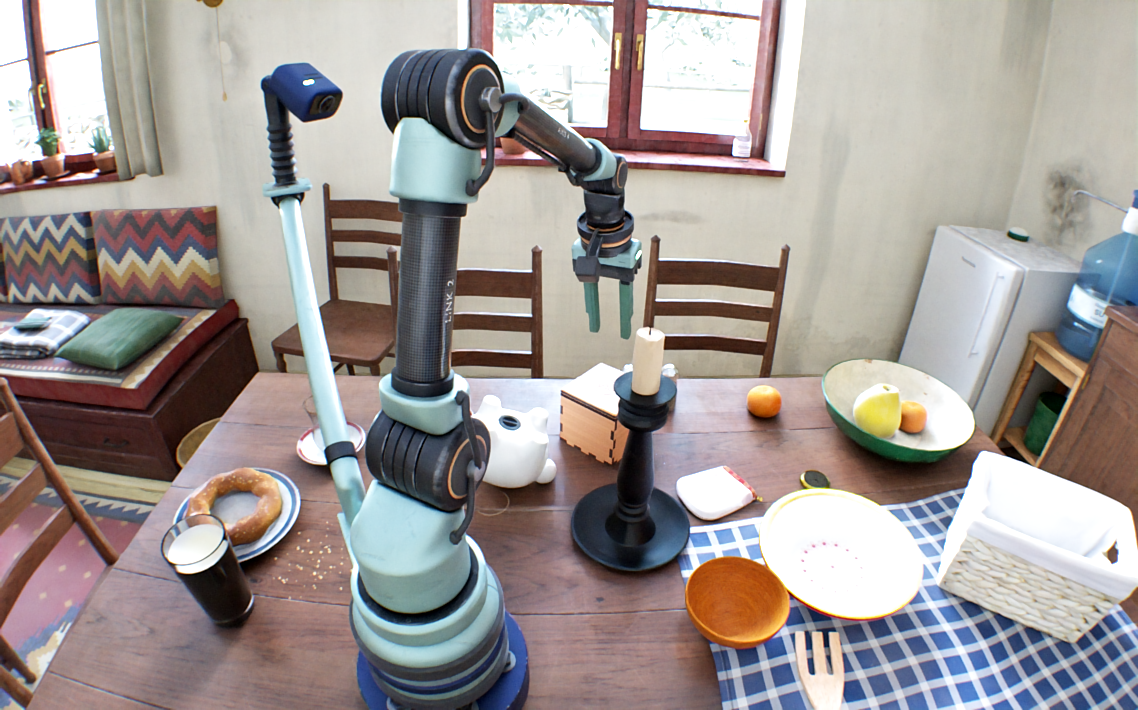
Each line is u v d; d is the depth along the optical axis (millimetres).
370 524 373
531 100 410
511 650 496
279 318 2114
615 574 645
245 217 1916
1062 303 1638
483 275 1301
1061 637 497
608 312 2202
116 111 1595
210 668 460
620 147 2127
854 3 1712
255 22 1607
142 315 1612
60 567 1183
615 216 631
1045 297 1620
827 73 1826
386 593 366
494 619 426
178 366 1678
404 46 1703
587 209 635
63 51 1627
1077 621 477
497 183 1942
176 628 492
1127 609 519
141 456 1553
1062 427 1428
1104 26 1463
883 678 498
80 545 1276
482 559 438
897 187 2034
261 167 1840
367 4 1628
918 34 1763
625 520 680
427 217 335
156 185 1819
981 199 2076
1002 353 1711
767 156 2141
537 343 1358
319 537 656
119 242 1773
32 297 1789
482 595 412
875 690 486
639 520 680
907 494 771
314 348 528
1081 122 1657
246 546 617
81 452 1533
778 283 1423
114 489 1525
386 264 1923
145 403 1454
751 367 2367
